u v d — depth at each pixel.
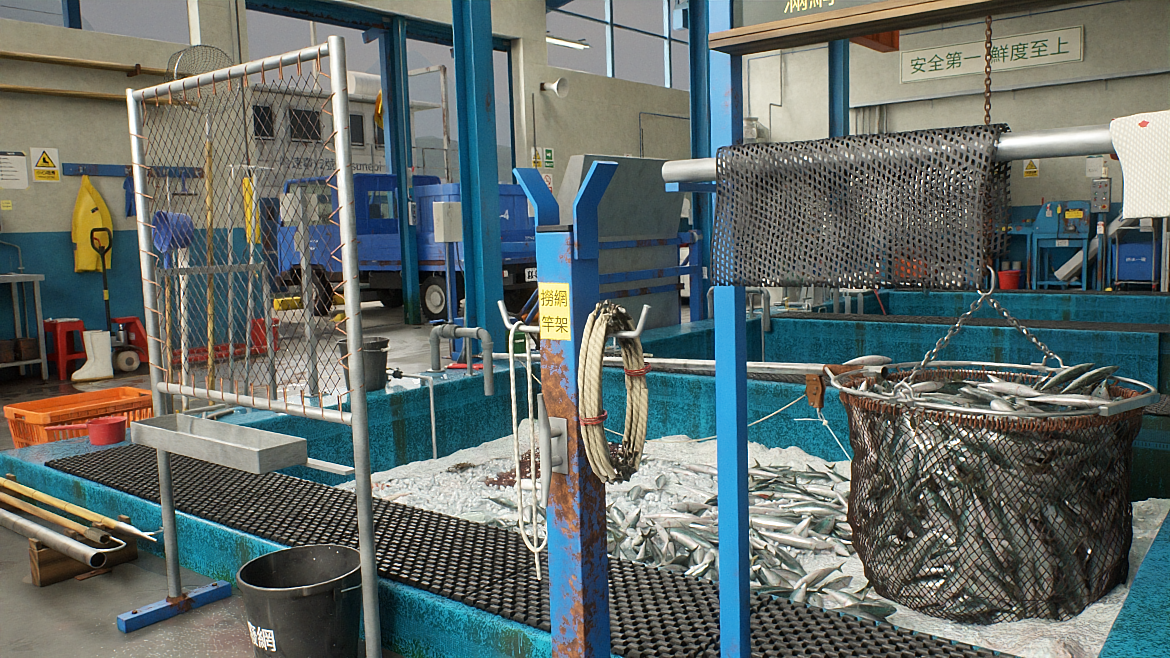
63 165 7.659
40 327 7.113
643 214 8.111
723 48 1.409
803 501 4.132
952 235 1.131
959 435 2.932
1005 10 1.211
